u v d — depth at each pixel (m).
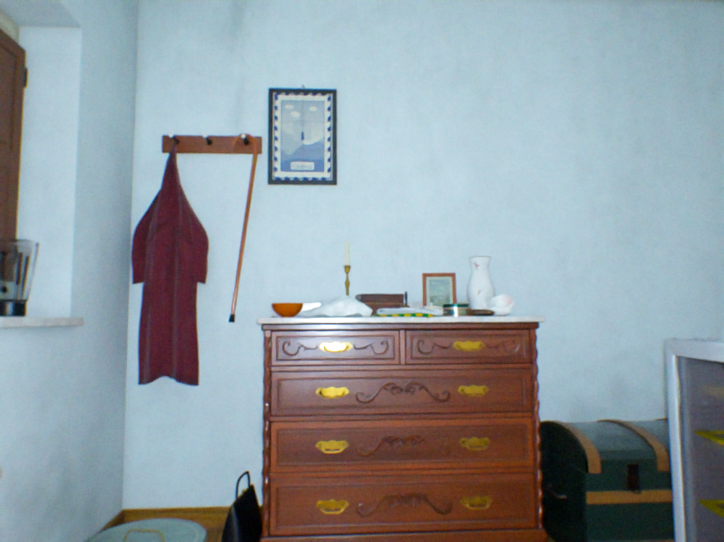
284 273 2.469
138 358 2.328
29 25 1.934
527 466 1.984
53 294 1.865
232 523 2.023
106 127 2.169
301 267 2.477
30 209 1.885
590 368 2.519
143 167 2.472
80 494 1.939
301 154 2.509
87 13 1.997
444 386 1.978
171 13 2.544
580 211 2.584
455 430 1.966
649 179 2.620
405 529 1.927
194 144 2.477
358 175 2.531
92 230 2.040
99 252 2.102
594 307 2.547
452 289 2.368
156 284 2.307
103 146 2.140
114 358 2.250
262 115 2.528
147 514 2.329
